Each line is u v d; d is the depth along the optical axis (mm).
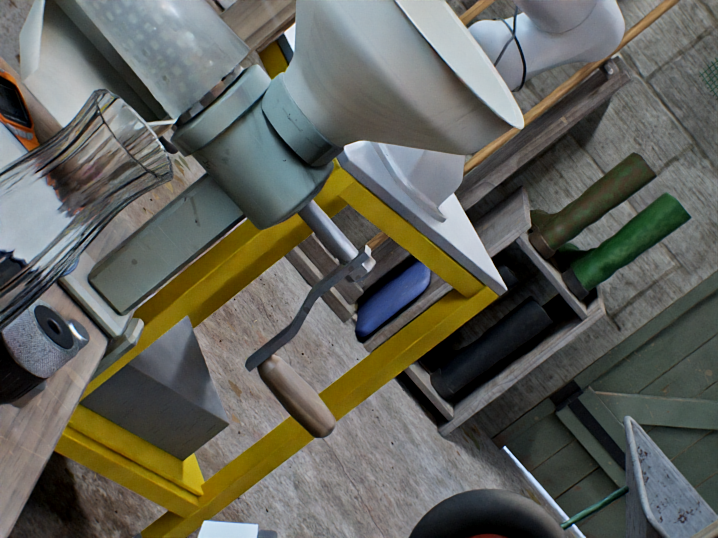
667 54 5076
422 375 5046
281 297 4675
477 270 2723
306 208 1382
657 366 5373
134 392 2760
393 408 4845
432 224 2641
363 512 4138
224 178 1356
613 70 4891
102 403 2753
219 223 1380
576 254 5056
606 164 5178
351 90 1289
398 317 4963
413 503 4470
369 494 4250
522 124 1354
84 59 1365
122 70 1398
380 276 5096
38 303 1133
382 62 1254
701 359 5361
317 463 4100
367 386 2822
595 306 4953
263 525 3620
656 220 4865
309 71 1317
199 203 1376
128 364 2715
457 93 1264
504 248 5267
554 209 5225
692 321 5327
